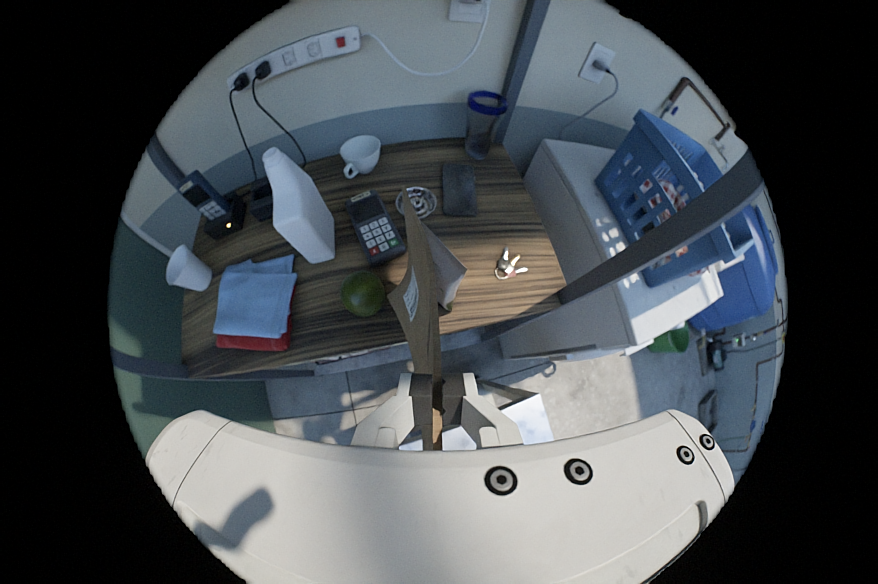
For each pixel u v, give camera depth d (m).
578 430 1.102
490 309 0.400
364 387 1.078
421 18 0.210
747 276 0.562
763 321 0.681
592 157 0.487
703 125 0.355
